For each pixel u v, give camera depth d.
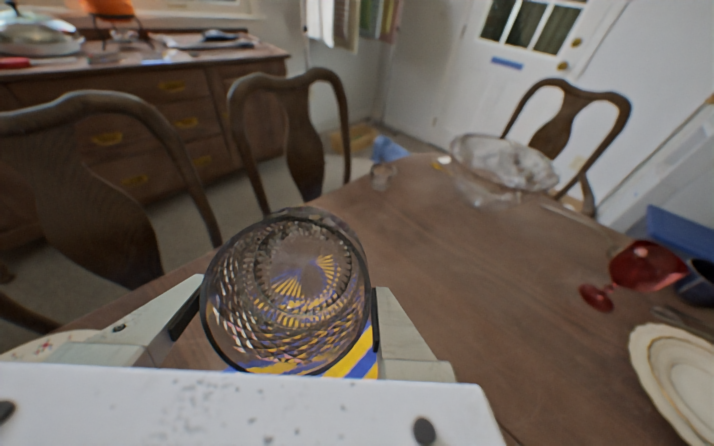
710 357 0.474
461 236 0.670
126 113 0.505
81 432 0.054
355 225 0.653
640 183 1.637
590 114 1.766
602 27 1.547
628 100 1.013
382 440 0.058
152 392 0.062
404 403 0.066
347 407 0.064
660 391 0.432
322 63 2.244
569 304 0.553
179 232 1.498
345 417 0.062
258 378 0.067
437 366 0.092
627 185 1.814
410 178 0.846
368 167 2.272
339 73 2.439
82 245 0.536
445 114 2.488
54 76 0.917
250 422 0.059
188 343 0.411
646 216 1.380
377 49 2.625
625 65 1.558
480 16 1.948
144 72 1.099
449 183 0.852
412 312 0.496
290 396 0.064
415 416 0.063
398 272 0.562
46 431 0.054
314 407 0.063
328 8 1.585
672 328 0.512
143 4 1.328
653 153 1.656
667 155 1.618
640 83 1.549
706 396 0.432
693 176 1.319
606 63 1.608
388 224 0.671
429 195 0.788
